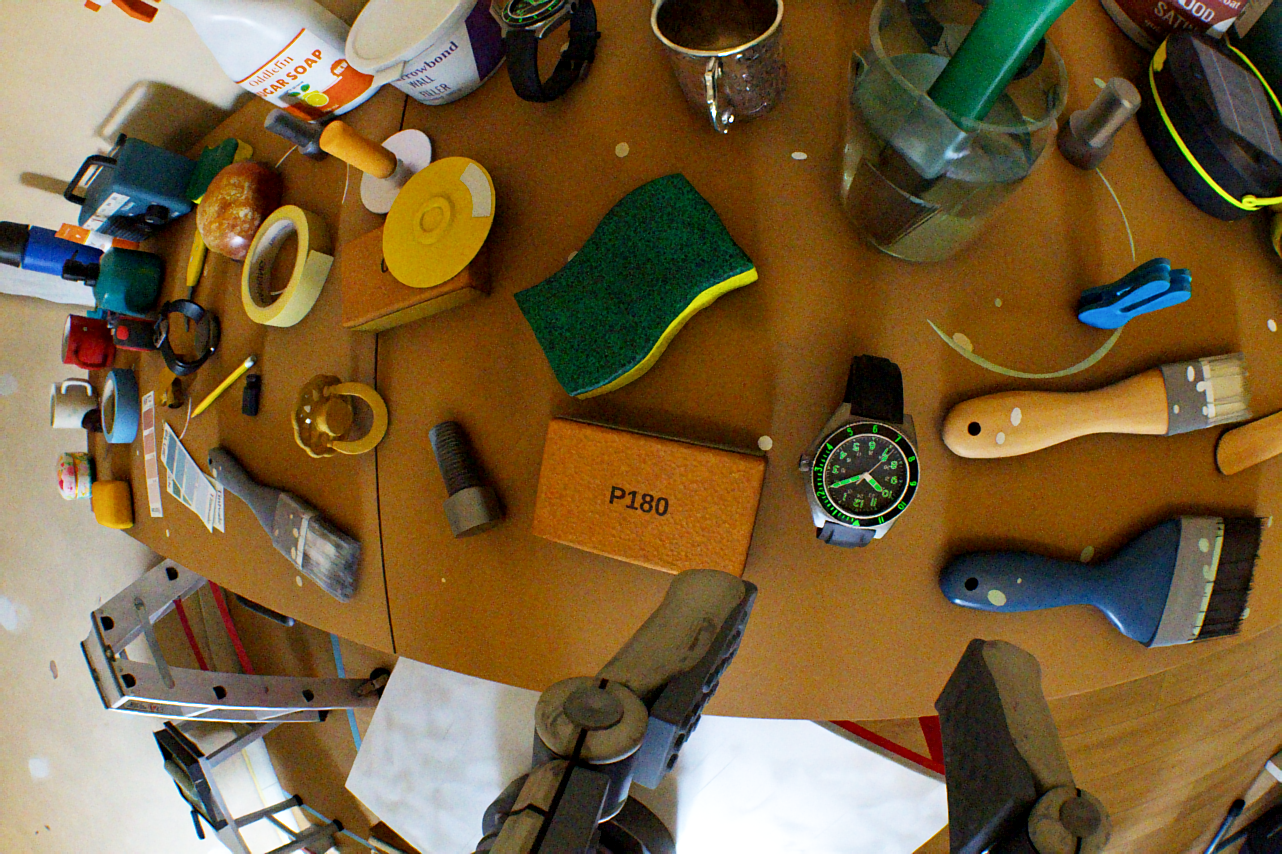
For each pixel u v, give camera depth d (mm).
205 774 896
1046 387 202
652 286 237
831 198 239
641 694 51
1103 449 189
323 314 339
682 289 232
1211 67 108
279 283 362
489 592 284
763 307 247
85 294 764
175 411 421
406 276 278
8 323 719
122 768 800
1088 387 194
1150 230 180
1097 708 696
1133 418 173
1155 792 558
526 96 260
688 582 75
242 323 378
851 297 234
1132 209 184
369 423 318
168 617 1254
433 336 304
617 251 243
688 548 225
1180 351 173
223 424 382
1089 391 186
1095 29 182
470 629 288
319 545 311
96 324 477
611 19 282
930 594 214
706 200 258
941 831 776
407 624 303
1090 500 190
